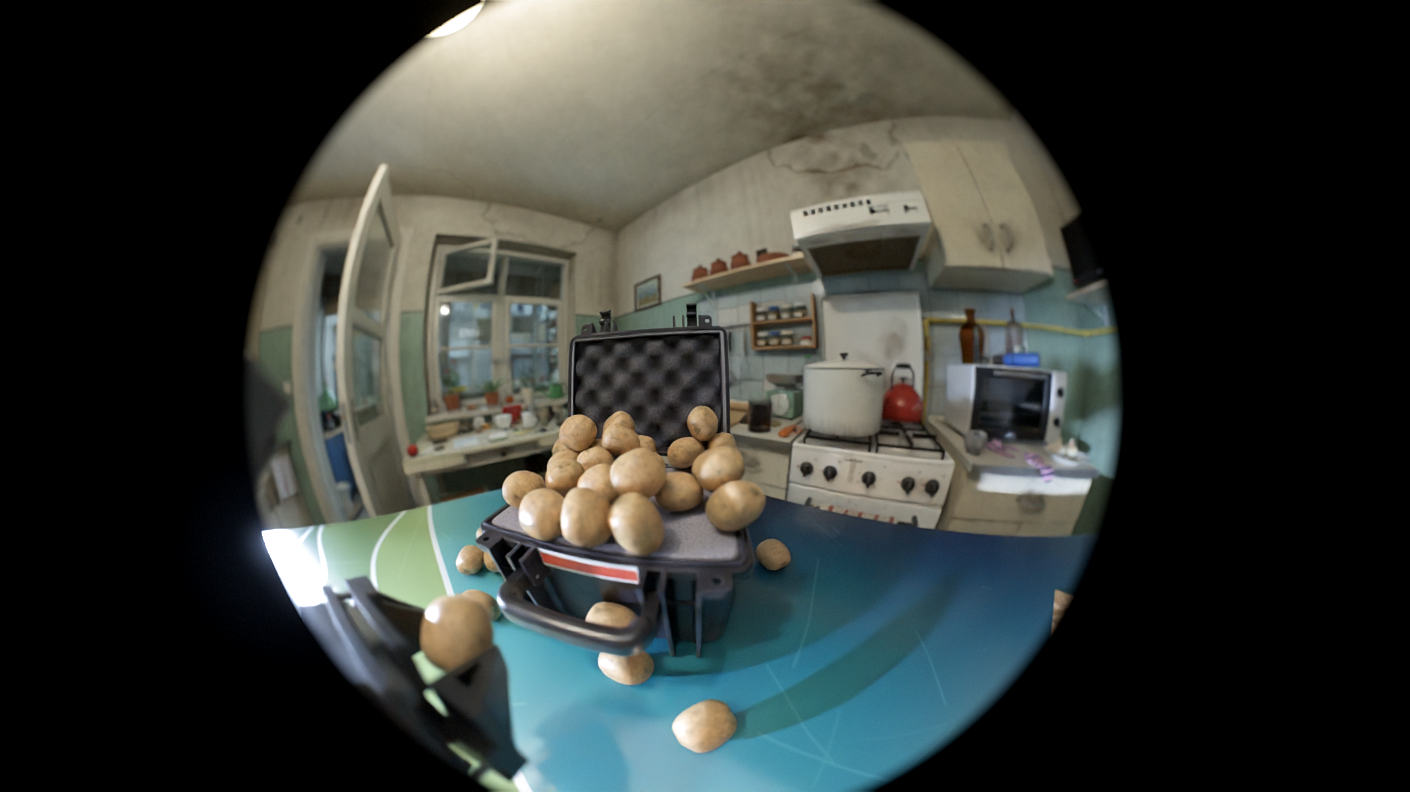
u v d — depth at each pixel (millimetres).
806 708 78
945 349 678
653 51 367
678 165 1250
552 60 304
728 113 770
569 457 271
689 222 1559
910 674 63
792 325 1192
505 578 150
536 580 149
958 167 271
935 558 189
